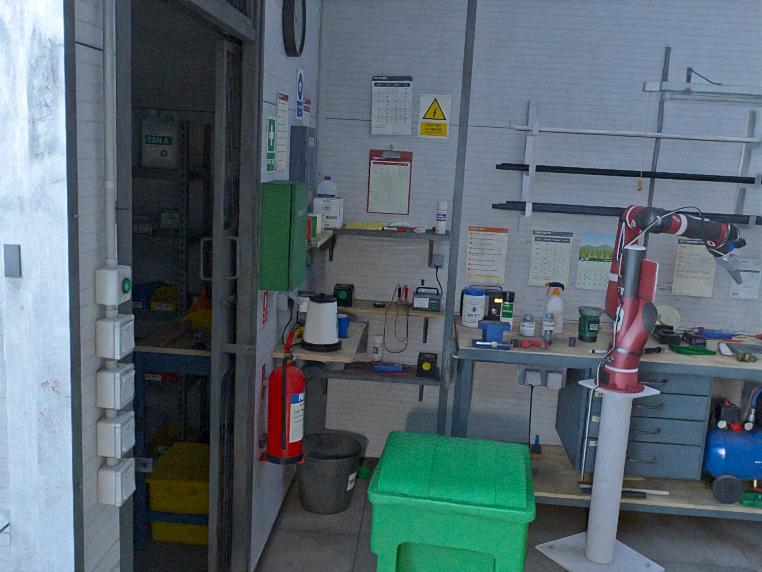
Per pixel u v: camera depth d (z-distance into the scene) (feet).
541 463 12.829
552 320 12.043
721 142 12.679
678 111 12.636
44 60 4.047
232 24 7.449
